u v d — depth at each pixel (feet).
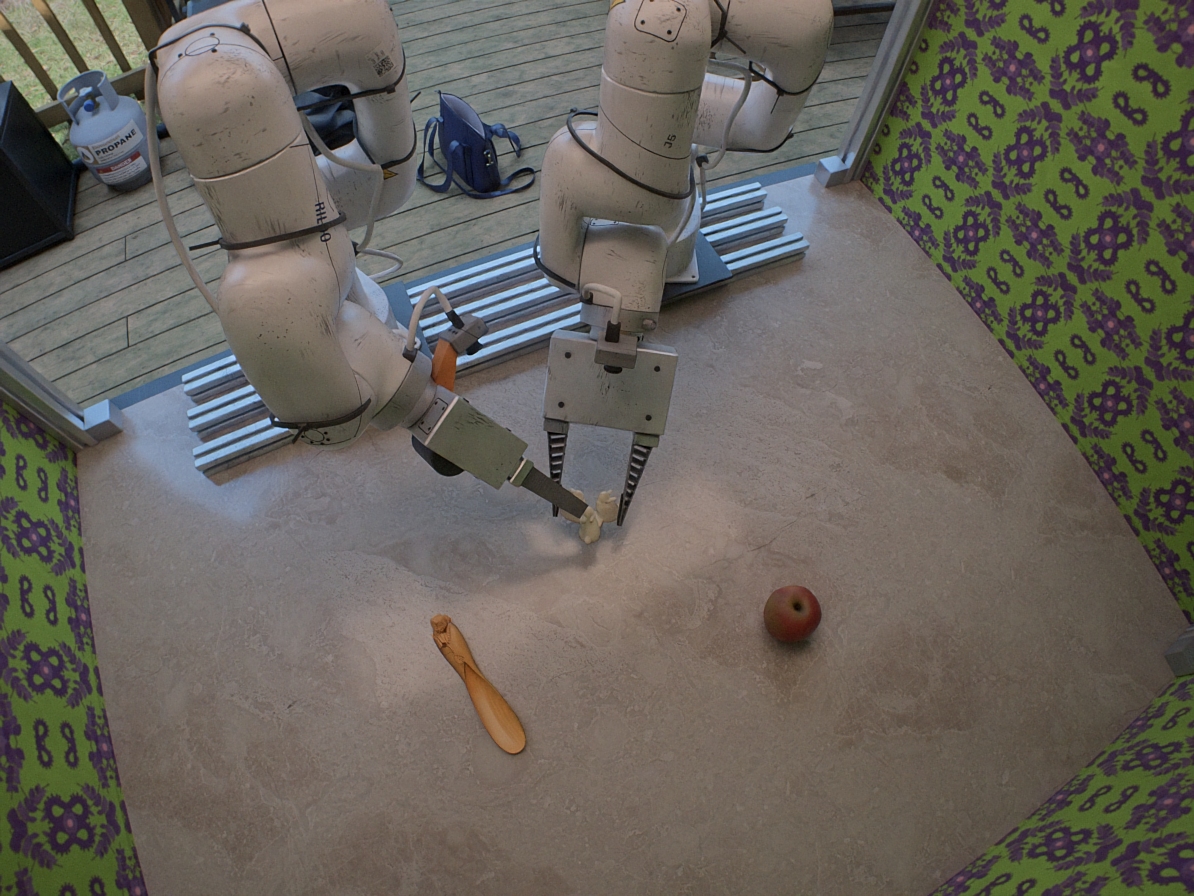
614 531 2.418
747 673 2.199
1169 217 1.871
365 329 1.602
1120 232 2.089
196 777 1.933
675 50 1.309
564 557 2.365
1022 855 1.731
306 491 2.434
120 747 1.948
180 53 0.988
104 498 2.371
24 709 1.589
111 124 6.353
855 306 2.967
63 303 6.379
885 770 2.052
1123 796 1.663
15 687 1.590
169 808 1.875
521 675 2.168
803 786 2.027
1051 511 2.524
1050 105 2.140
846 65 8.963
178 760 1.952
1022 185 2.440
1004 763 2.056
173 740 1.981
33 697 1.651
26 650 1.706
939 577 2.378
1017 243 2.593
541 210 1.763
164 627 2.159
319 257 1.305
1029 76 2.165
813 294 2.986
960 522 2.486
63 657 1.884
